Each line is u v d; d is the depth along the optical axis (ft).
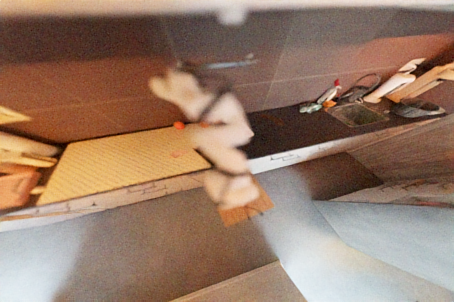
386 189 3.477
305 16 1.508
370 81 3.106
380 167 4.655
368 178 4.810
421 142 3.532
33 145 2.021
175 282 3.072
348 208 2.988
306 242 3.567
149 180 1.946
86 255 3.393
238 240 3.597
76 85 1.584
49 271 3.197
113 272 3.184
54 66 1.362
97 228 3.786
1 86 1.407
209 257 3.365
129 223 3.868
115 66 1.500
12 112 1.675
